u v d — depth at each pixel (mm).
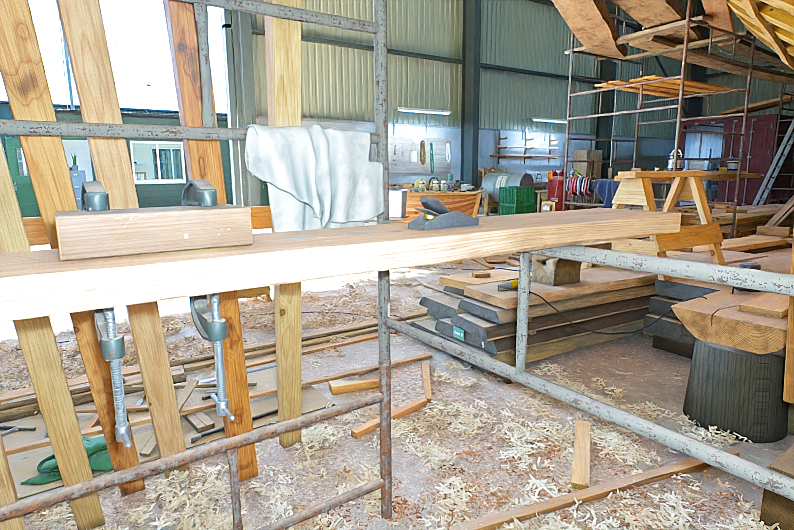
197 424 2600
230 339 1932
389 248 867
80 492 1326
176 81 1570
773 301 2510
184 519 1949
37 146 1322
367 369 3317
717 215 9392
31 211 11140
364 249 841
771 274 838
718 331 2399
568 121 7777
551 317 3343
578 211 1428
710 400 2560
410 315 4462
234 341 1945
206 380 3211
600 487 2088
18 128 1147
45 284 607
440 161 13511
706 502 2029
